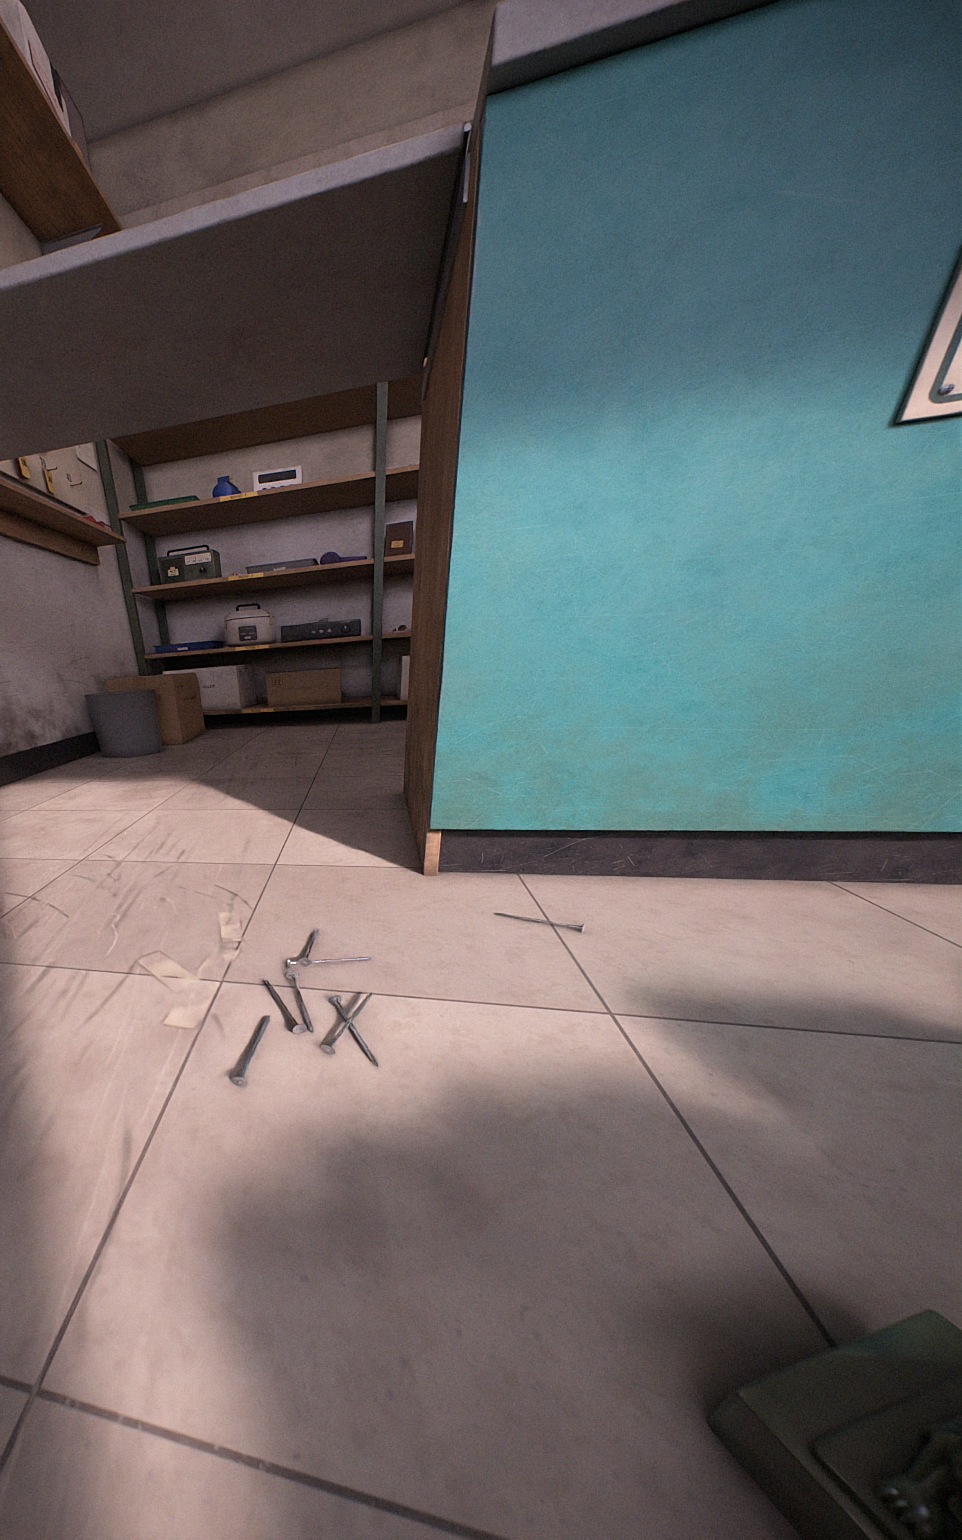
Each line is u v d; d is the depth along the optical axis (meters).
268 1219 0.296
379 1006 0.468
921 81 0.342
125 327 0.631
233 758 1.779
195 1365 0.237
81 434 0.899
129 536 2.429
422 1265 0.268
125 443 2.191
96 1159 0.341
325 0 1.604
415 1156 0.327
